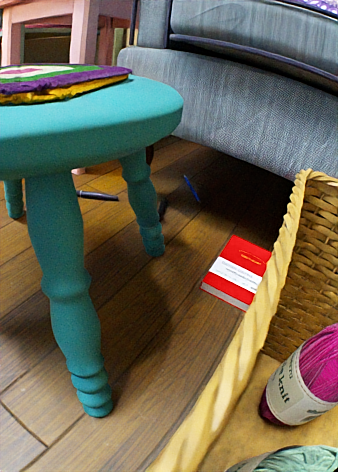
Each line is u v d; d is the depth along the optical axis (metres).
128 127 0.146
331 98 0.264
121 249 0.460
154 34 0.370
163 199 0.581
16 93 0.155
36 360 0.285
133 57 0.396
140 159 0.324
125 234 0.493
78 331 0.192
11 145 0.116
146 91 0.206
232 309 0.375
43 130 0.120
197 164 0.783
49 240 0.168
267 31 0.243
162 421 0.240
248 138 0.354
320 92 0.273
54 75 0.180
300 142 0.310
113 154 0.152
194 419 0.054
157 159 0.779
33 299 0.358
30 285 0.377
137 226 0.515
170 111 0.174
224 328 0.347
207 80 0.349
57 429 0.221
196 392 0.271
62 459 0.193
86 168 0.691
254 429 0.222
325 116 0.272
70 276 0.183
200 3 0.268
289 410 0.178
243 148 0.366
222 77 0.334
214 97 0.355
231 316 0.364
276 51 0.255
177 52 0.367
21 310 0.340
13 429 0.210
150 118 0.156
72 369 0.211
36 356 0.290
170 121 0.179
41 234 0.167
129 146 0.154
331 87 0.270
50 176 0.160
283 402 0.186
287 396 0.182
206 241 0.498
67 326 0.190
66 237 0.171
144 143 0.163
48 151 0.126
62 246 0.171
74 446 0.208
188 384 0.279
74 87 0.168
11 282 0.376
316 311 0.246
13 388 0.250
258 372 0.283
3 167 0.121
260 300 0.086
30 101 0.145
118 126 0.140
